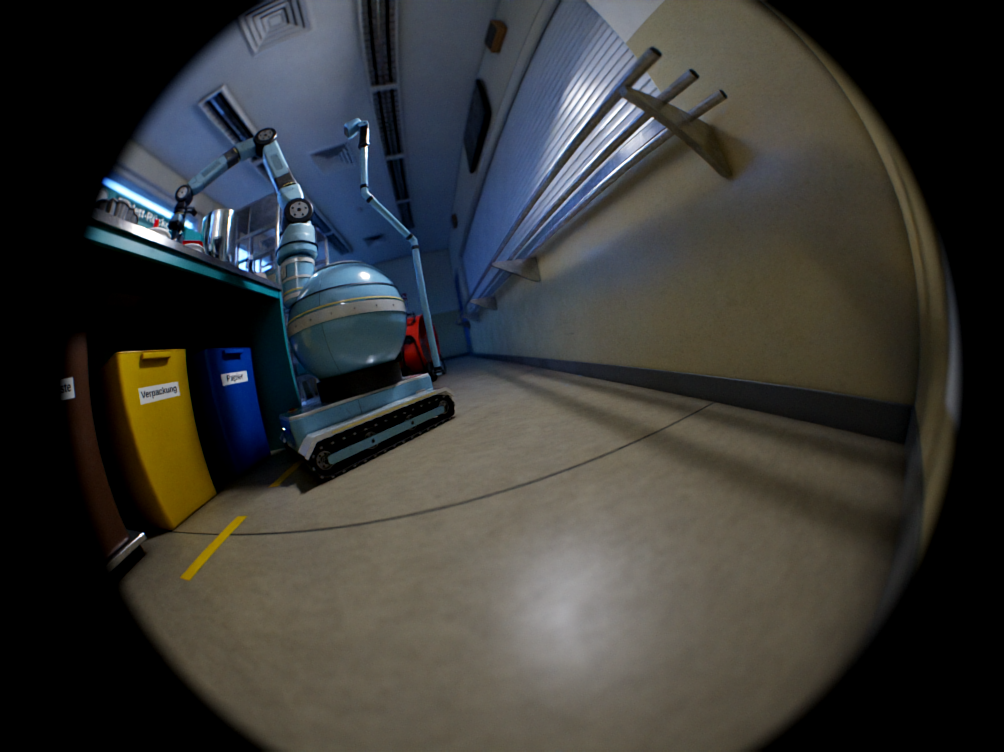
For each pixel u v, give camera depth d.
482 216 3.111
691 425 0.586
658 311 0.843
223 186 1.456
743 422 0.503
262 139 0.510
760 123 0.248
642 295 0.899
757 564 0.177
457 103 1.978
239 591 0.197
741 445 0.422
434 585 0.287
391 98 1.601
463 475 0.614
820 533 0.149
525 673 0.152
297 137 1.552
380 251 5.788
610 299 1.094
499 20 0.806
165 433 0.352
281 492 0.589
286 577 0.267
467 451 0.759
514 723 0.096
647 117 0.406
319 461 0.664
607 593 0.233
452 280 7.079
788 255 0.352
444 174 3.441
